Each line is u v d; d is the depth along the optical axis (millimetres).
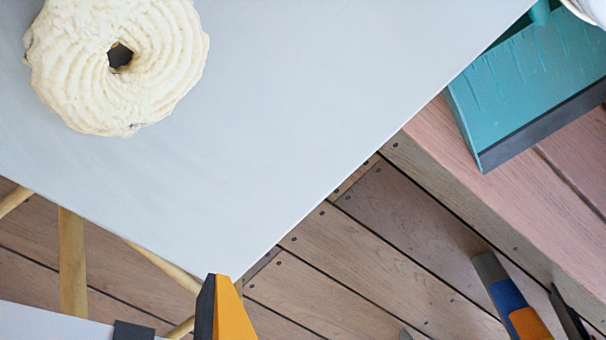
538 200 1079
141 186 309
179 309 1640
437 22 305
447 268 1821
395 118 327
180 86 268
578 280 1221
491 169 1014
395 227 1687
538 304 2017
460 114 882
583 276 1218
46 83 253
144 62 260
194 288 1292
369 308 1824
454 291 1880
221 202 326
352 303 1795
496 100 941
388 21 298
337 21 291
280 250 1626
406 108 325
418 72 316
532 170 1039
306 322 1786
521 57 913
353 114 319
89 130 269
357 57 303
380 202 1629
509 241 1830
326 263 1689
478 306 1954
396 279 1790
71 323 129
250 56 289
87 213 309
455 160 986
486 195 1042
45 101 260
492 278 1778
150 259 1227
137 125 274
